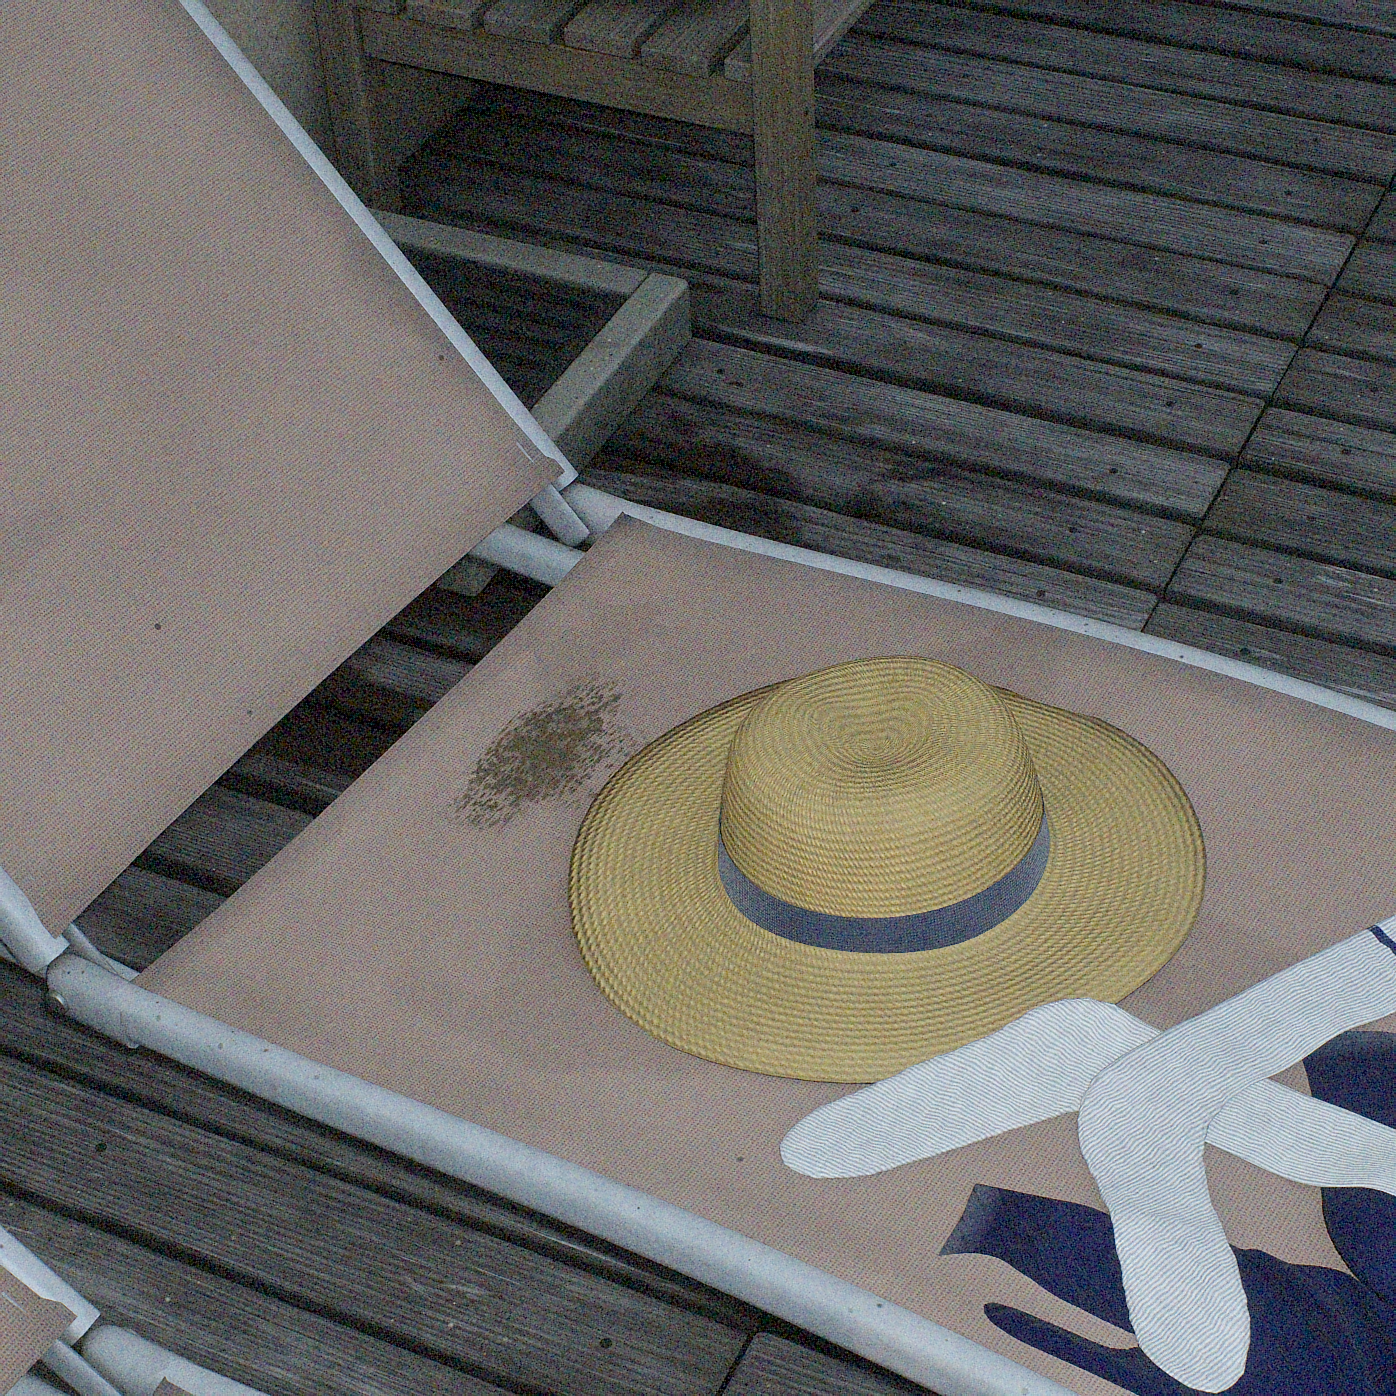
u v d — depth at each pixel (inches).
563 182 111.68
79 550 67.22
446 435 74.57
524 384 96.07
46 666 65.80
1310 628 88.64
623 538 74.87
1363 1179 54.56
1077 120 113.17
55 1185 73.55
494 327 98.68
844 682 61.91
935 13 120.37
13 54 70.16
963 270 105.39
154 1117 75.17
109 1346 55.66
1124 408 97.76
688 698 69.52
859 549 92.46
